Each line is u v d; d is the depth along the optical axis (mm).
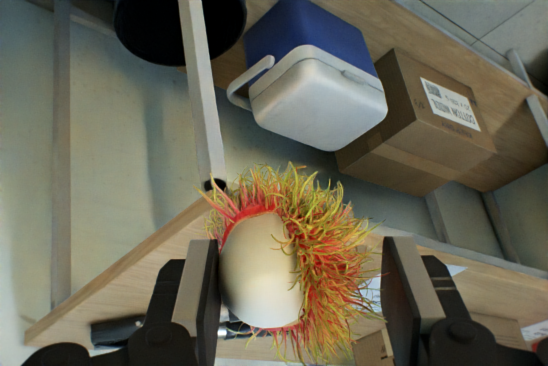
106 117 1376
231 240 164
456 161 1682
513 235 2366
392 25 1512
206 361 134
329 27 1395
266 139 1728
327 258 161
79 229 1196
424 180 1749
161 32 1353
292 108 1326
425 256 158
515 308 1267
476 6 1766
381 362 1224
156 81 1540
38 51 1336
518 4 1786
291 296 148
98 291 856
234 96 1459
